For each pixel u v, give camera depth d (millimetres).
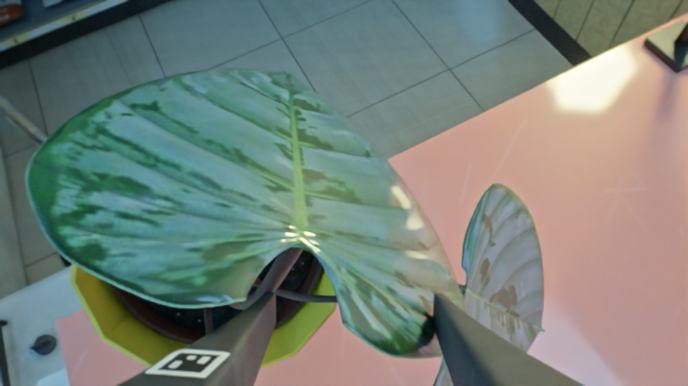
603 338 465
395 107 1687
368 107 1696
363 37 1850
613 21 1452
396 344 146
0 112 1055
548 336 470
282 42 1870
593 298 483
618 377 449
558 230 519
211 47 1887
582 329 471
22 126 1105
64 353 499
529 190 543
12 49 1865
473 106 1664
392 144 1618
